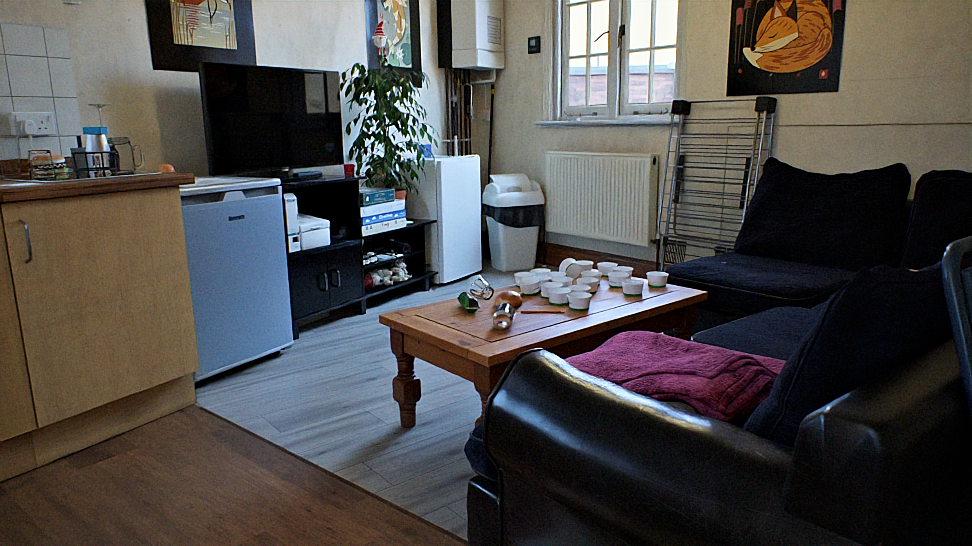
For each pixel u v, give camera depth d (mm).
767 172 3440
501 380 1437
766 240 3292
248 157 3442
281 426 2508
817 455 917
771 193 3365
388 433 2437
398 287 4191
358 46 4369
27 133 2555
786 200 3307
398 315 2401
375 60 4515
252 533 1853
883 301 1081
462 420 2532
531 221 4961
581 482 1223
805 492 938
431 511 1943
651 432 1170
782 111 3584
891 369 1066
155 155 3250
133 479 2148
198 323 2821
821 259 3103
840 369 1104
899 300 1123
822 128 3438
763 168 3493
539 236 5275
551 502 1356
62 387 2222
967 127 2959
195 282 2790
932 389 962
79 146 2696
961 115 2969
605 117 4627
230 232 2906
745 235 3418
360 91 4026
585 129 4748
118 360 2377
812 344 1126
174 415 2620
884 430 855
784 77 3542
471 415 2574
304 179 3677
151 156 3233
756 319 2303
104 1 2975
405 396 2424
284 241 3181
